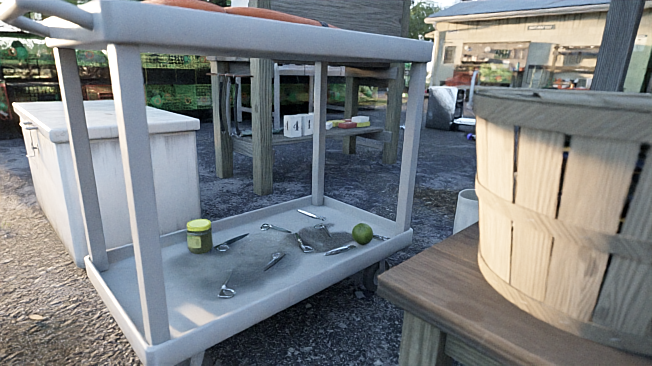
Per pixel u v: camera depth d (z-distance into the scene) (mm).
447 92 4925
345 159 3273
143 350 722
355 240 1237
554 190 464
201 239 1141
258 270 1077
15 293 1252
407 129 1191
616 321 471
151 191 649
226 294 960
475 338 519
